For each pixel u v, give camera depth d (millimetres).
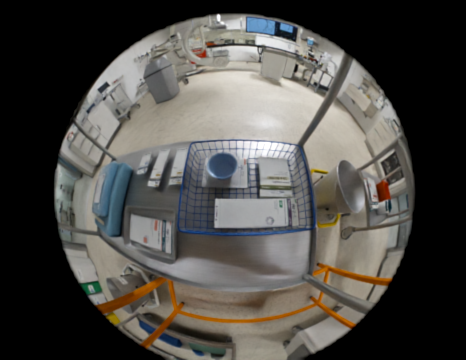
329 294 133
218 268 325
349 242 566
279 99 1071
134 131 986
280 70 1075
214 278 313
